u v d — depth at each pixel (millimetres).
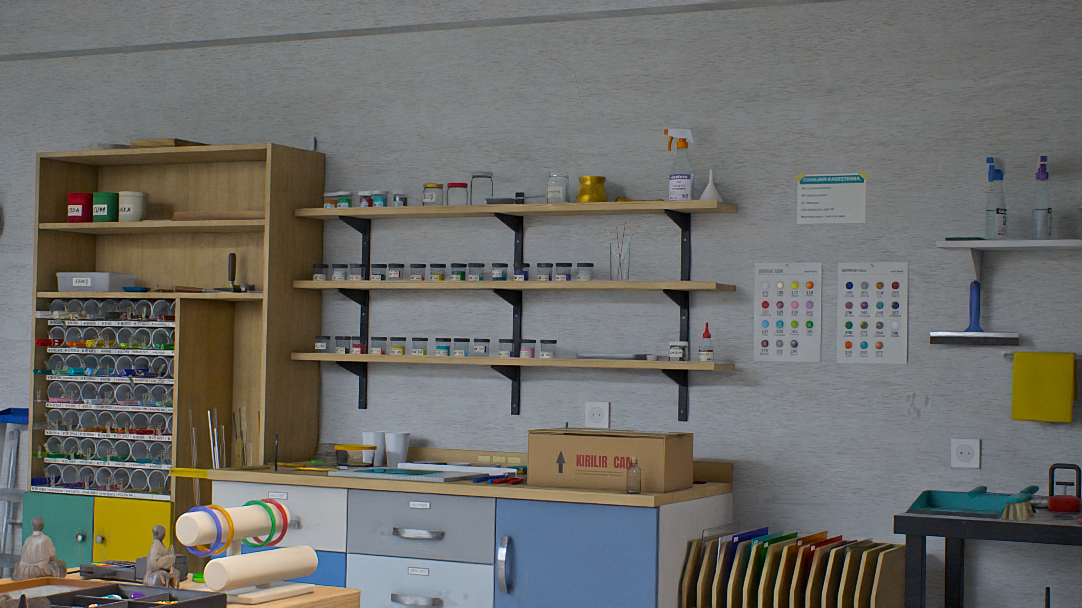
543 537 4972
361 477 5262
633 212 5455
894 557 4878
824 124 5277
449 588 5101
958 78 5103
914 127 5155
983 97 5069
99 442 6128
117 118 6474
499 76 5773
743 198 5383
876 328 5181
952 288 5090
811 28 5305
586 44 5636
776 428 5312
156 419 6058
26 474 6611
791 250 5310
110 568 2884
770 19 5363
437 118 5871
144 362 6116
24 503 6153
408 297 5898
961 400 5068
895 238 5169
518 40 5746
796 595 4823
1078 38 4956
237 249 6186
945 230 5105
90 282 6172
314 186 5992
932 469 5099
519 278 5546
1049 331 4965
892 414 5156
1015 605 4981
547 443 5054
